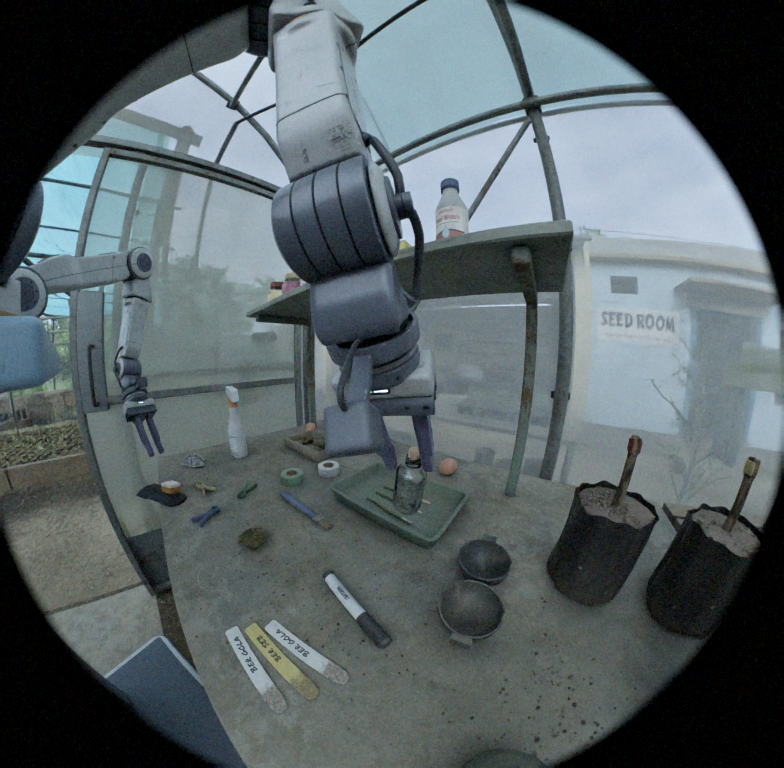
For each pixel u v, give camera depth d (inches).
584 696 2.99
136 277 14.76
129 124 11.98
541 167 18.59
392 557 12.86
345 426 4.03
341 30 2.21
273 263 40.08
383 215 3.64
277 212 3.59
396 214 3.97
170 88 13.22
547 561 10.94
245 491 18.26
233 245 33.02
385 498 19.40
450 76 16.41
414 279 5.43
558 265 10.26
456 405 31.57
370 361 5.27
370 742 3.02
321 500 18.84
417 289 5.49
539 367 24.06
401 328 5.71
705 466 11.15
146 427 25.84
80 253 13.49
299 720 3.52
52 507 26.50
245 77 17.62
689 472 12.50
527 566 10.94
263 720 3.20
